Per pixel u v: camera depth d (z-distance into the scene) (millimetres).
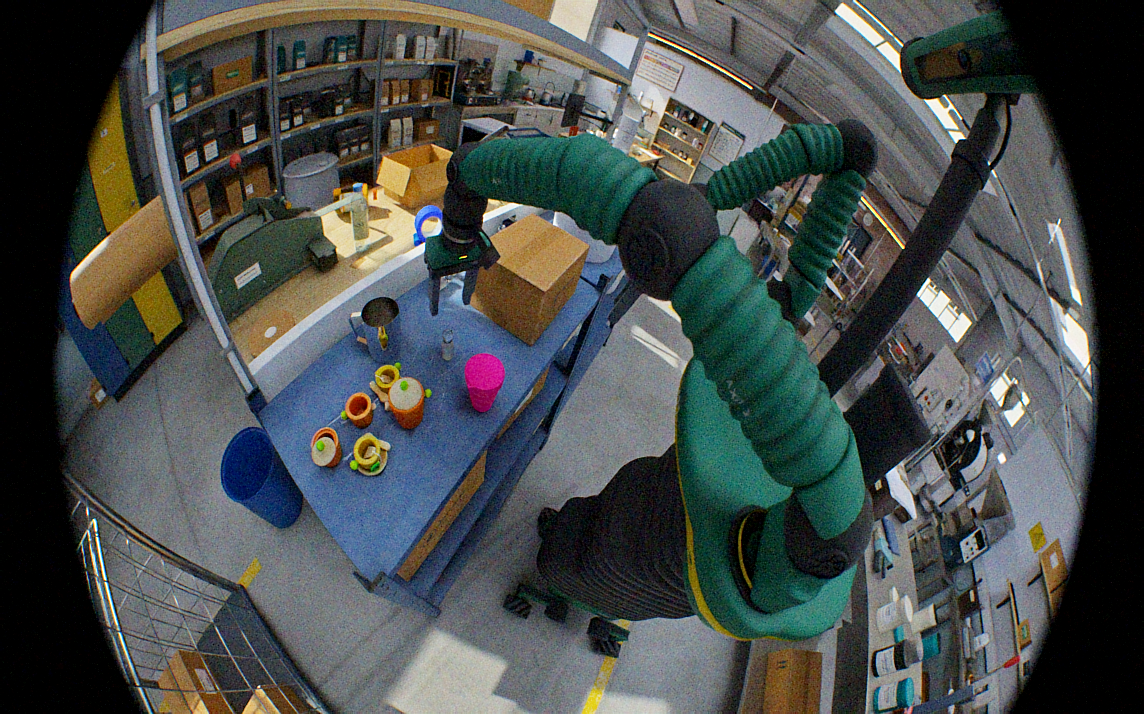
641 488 712
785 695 834
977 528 884
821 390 203
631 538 627
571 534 863
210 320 262
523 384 714
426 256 458
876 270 6919
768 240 4684
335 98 1495
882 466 314
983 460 1856
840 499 186
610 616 1000
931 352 4605
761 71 5141
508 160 290
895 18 796
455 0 386
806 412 196
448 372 661
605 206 236
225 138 954
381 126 2389
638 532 629
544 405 1200
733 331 204
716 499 351
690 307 221
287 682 486
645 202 214
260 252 549
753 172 385
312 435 454
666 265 213
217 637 388
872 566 759
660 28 5540
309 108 1451
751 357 204
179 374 880
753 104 4138
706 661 1196
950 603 802
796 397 198
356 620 867
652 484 691
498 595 1174
